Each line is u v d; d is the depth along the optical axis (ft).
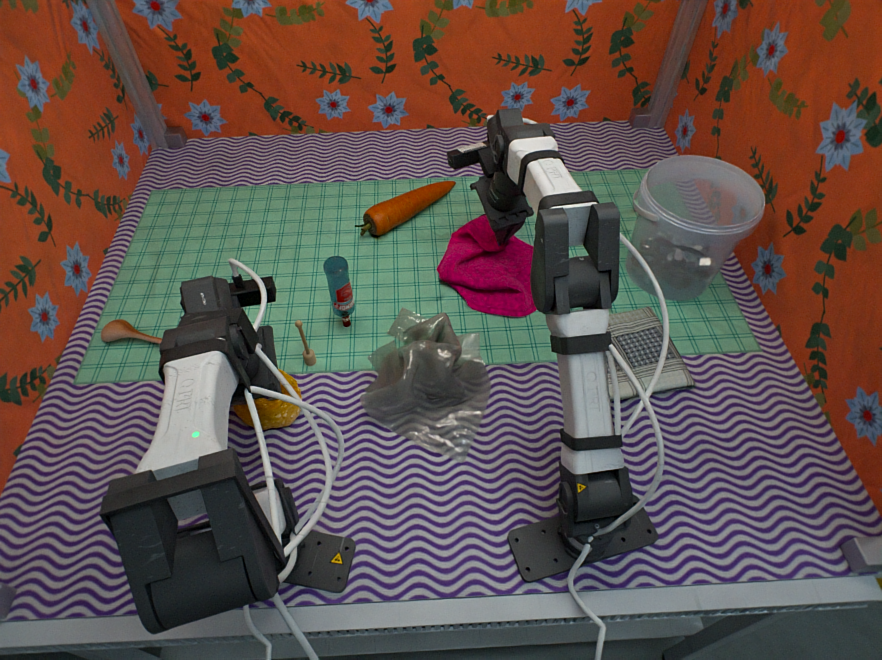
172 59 4.136
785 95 3.124
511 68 4.307
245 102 4.423
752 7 3.379
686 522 2.604
